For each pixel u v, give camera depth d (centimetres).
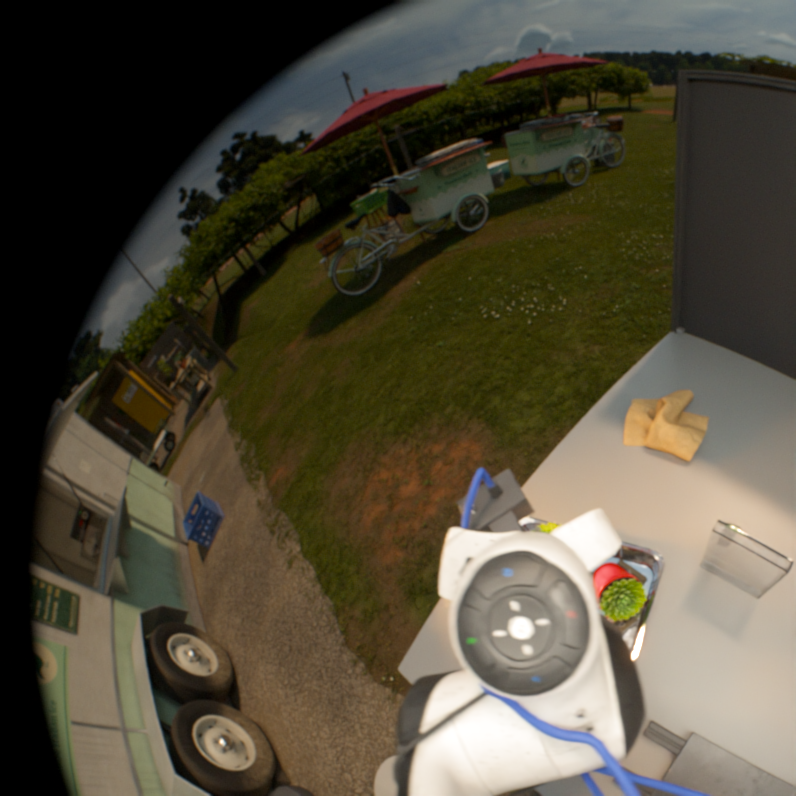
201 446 199.6
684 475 81.9
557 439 170.1
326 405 189.3
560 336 196.2
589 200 294.6
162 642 74.3
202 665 102.4
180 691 76.3
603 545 36.9
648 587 74.0
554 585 16.6
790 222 51.6
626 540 77.1
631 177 335.7
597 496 80.2
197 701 81.7
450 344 199.9
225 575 148.1
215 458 188.0
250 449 184.4
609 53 3609.2
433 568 150.1
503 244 255.2
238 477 175.6
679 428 79.0
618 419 86.9
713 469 82.4
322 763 118.6
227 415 207.3
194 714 74.9
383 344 208.3
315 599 144.4
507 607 15.9
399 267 263.7
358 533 156.0
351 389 193.2
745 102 28.6
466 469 165.8
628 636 71.1
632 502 79.8
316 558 151.8
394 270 261.8
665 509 79.3
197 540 140.6
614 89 431.5
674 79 4831.9
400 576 148.8
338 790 115.2
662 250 236.5
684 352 95.1
